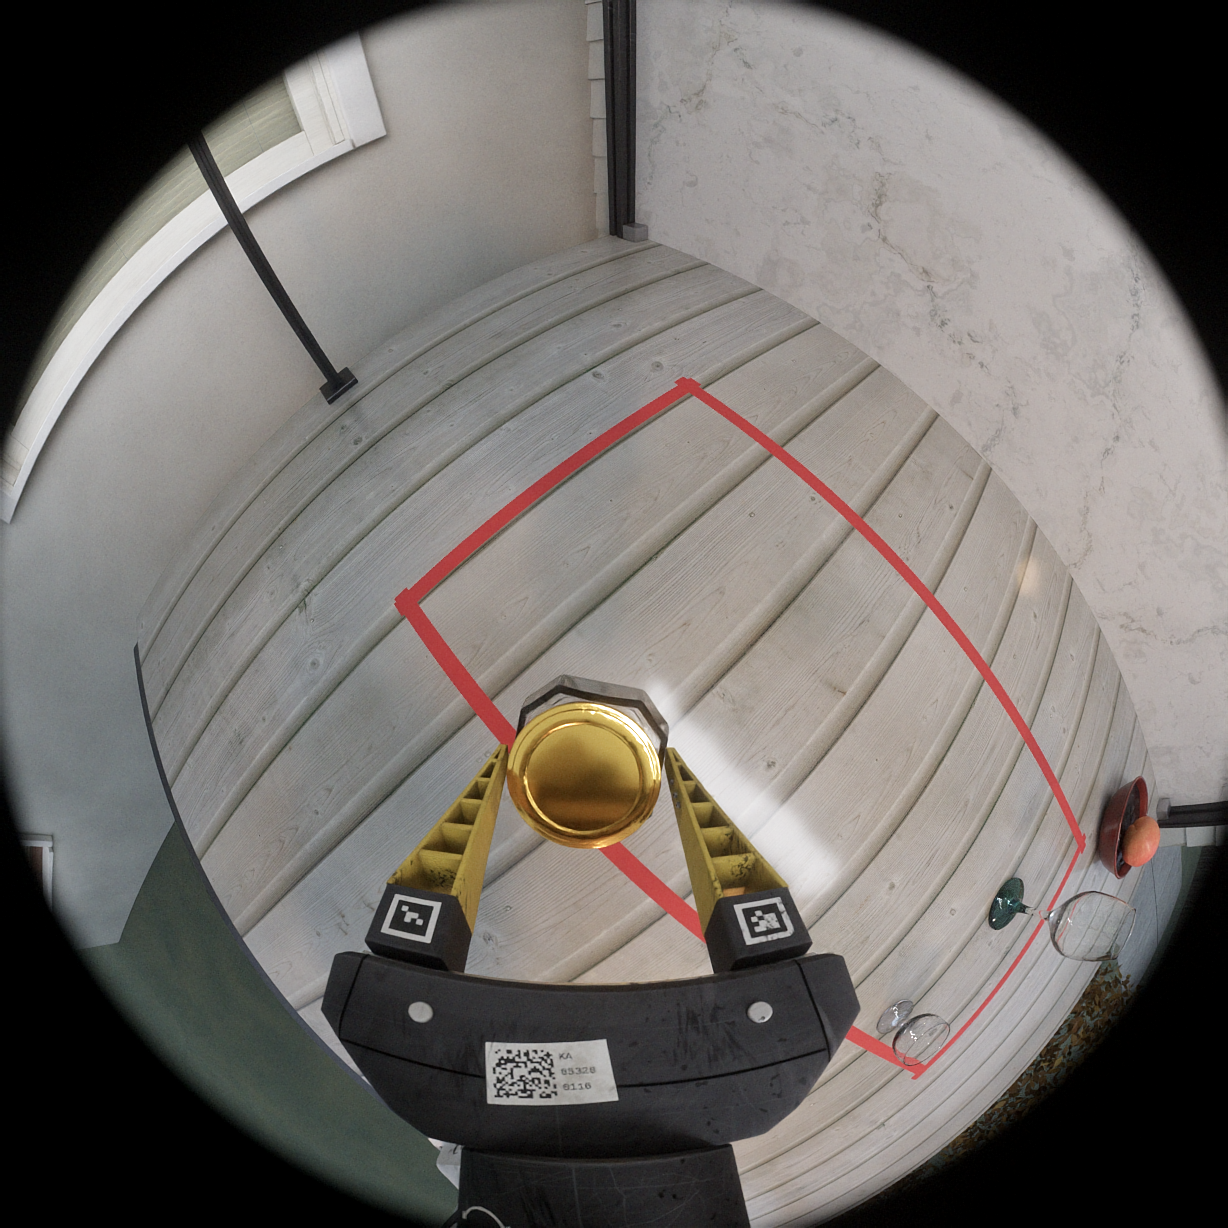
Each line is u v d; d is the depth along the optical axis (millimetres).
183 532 539
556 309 529
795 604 387
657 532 409
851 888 304
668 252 596
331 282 459
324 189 281
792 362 491
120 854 574
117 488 323
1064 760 318
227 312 332
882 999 254
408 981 58
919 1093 170
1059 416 286
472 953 290
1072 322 178
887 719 352
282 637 381
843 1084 209
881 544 406
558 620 384
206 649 376
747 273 550
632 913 307
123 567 414
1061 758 320
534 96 313
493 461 438
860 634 377
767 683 366
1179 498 141
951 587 392
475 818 140
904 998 249
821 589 391
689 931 300
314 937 278
